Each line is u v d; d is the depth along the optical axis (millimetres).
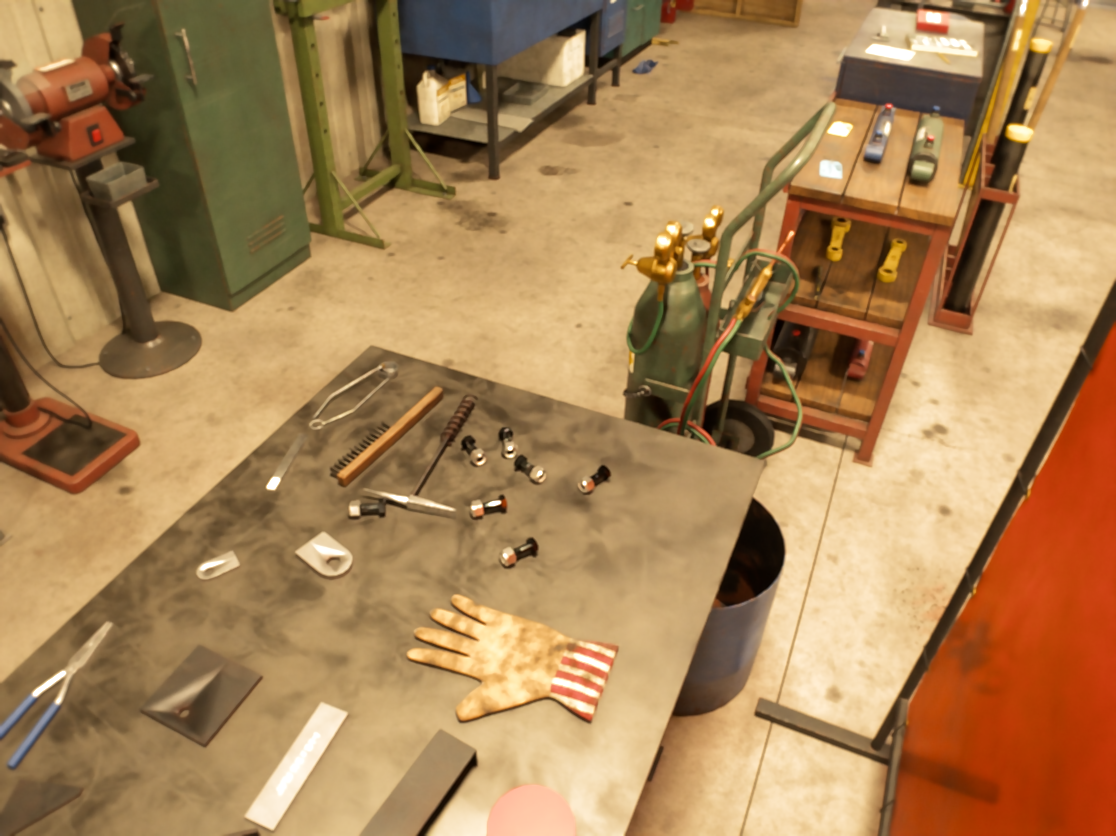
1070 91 5916
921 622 2106
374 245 3664
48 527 2303
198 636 1008
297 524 1162
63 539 2269
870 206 2100
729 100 5420
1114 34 7525
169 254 3176
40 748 882
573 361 3001
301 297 3321
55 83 2301
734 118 5136
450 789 864
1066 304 3414
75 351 2996
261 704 937
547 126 4940
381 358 1487
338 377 1440
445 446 1301
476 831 830
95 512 2355
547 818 767
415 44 4000
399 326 3163
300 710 933
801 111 5286
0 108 2222
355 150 4309
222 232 3022
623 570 1109
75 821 821
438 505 1172
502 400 1397
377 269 3512
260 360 2970
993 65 4272
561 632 1027
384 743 904
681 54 6290
